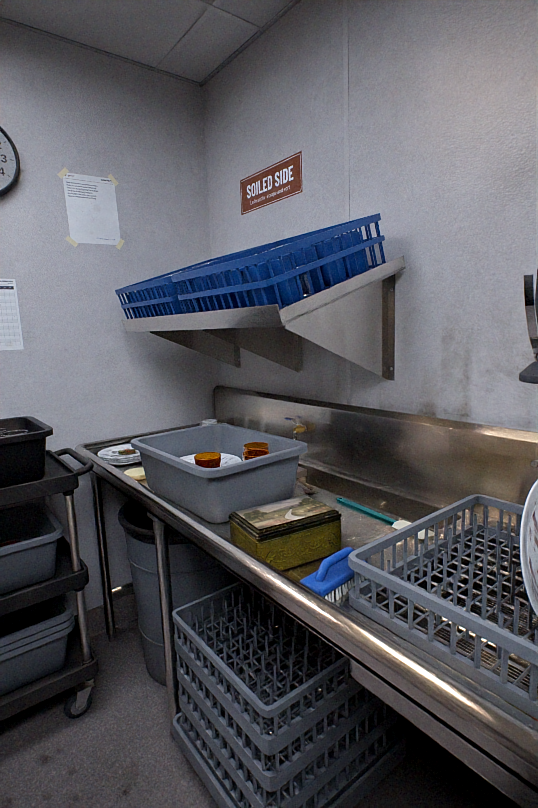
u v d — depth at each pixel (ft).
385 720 4.400
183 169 7.249
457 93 4.121
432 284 4.554
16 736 5.372
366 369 5.360
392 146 4.713
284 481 4.662
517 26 3.677
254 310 3.993
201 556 5.585
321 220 5.623
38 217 6.077
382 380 5.195
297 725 3.634
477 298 4.214
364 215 5.102
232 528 3.662
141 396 7.215
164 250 7.197
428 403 4.761
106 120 6.471
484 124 3.971
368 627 2.367
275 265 4.084
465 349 4.368
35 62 5.873
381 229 4.948
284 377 6.577
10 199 5.862
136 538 5.656
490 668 2.317
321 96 5.374
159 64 6.645
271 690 3.683
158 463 4.847
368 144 4.941
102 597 7.167
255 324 4.073
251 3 5.483
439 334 4.563
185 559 5.542
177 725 4.818
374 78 4.779
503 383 4.125
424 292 4.635
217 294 4.577
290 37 5.645
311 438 6.034
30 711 5.722
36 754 5.131
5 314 5.957
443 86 4.214
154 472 4.996
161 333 6.609
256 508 3.740
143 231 6.961
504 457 4.037
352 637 2.367
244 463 4.170
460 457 4.372
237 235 7.042
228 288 4.178
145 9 5.521
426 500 4.653
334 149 5.321
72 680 5.363
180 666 4.719
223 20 5.769
